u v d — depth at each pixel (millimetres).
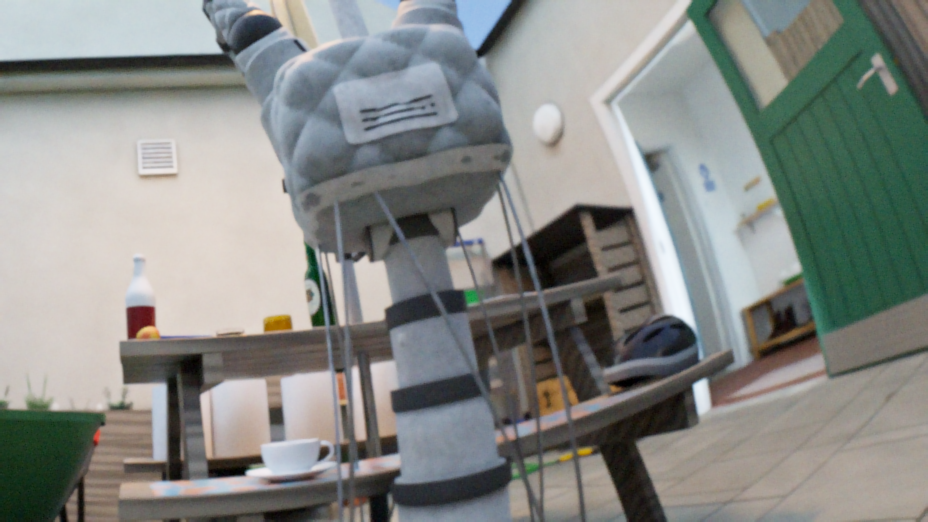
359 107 741
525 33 3444
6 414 809
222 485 765
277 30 1059
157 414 1699
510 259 3140
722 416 1305
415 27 782
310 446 742
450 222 728
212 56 4042
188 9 4425
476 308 1053
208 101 4134
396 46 773
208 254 3486
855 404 511
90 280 3436
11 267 3506
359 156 715
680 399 622
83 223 3655
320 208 750
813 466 435
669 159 3236
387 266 759
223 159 3860
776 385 1205
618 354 784
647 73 3254
